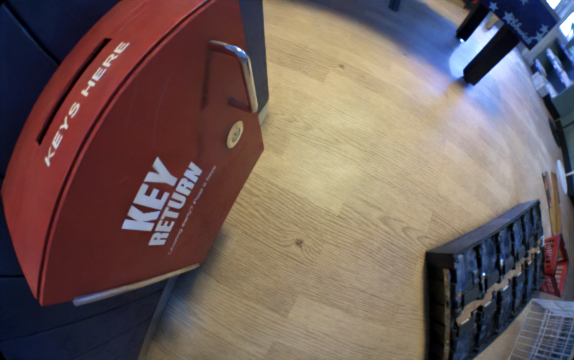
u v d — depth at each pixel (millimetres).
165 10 89
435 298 558
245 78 133
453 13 1217
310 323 562
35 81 63
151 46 79
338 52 856
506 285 456
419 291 591
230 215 645
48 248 50
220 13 104
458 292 462
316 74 808
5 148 50
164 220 161
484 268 482
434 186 699
